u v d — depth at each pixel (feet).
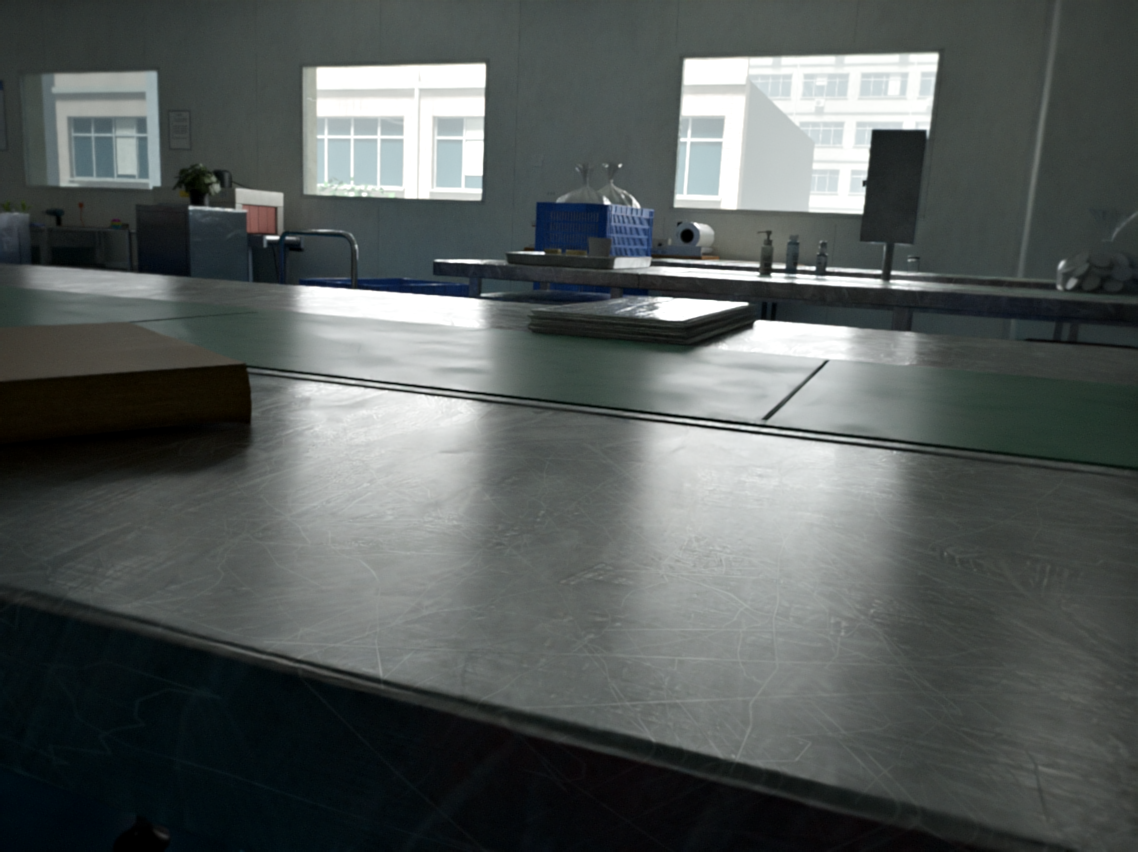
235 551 0.752
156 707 0.615
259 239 22.678
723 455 1.188
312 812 0.580
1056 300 7.352
